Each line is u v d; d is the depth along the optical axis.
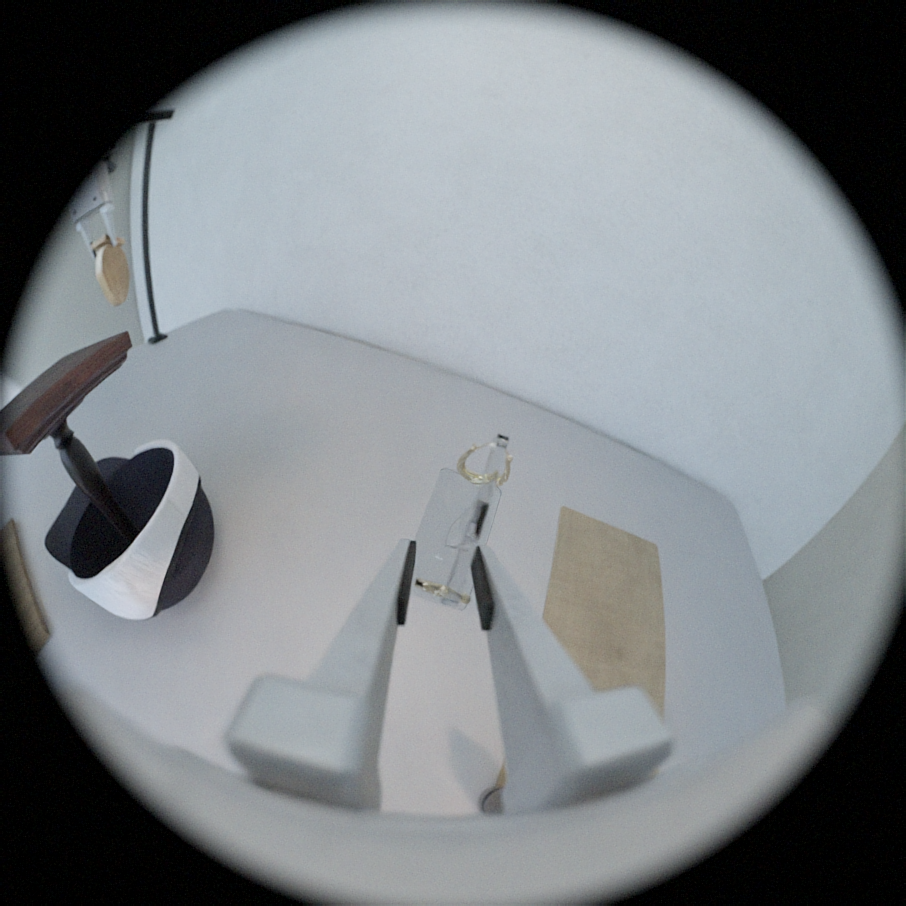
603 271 0.550
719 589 0.434
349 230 0.663
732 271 0.418
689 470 0.730
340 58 0.304
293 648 0.258
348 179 0.569
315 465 0.453
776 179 0.227
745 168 0.256
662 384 0.640
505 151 0.448
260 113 0.429
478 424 0.637
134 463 0.249
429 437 0.569
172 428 0.419
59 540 0.139
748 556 0.523
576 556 0.434
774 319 0.421
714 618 0.382
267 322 0.831
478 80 0.335
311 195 0.615
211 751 0.142
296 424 0.511
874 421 0.341
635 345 0.617
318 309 0.844
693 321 0.526
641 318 0.576
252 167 0.569
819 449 0.496
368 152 0.510
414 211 0.594
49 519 0.192
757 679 0.285
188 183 0.620
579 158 0.410
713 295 0.471
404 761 0.200
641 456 0.716
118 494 0.237
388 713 0.235
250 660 0.231
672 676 0.301
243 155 0.539
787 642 0.546
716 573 0.464
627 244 0.493
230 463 0.408
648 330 0.585
